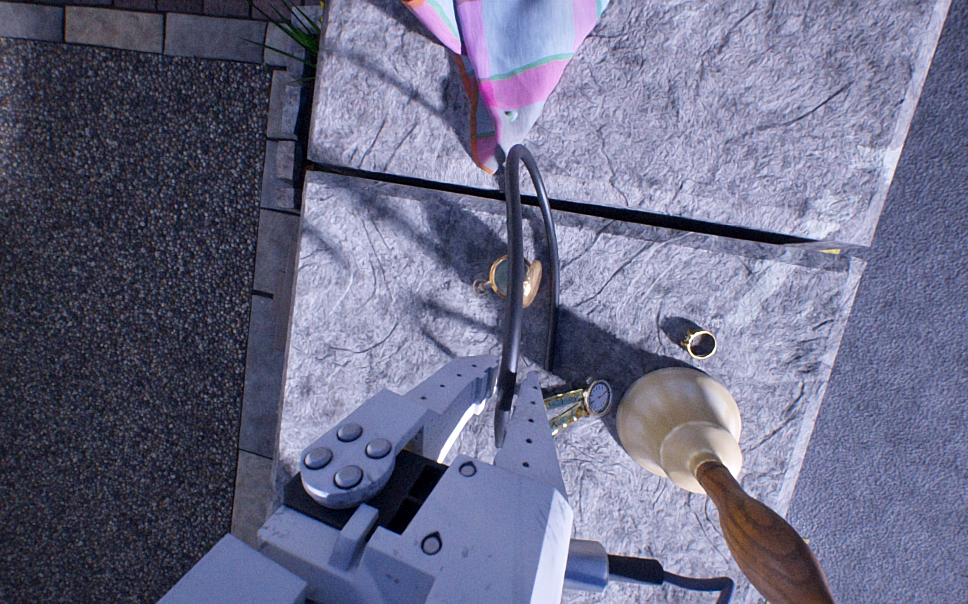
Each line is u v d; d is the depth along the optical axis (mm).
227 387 1520
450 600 70
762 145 239
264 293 1441
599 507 286
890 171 232
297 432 332
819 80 230
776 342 250
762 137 239
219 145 1409
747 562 136
